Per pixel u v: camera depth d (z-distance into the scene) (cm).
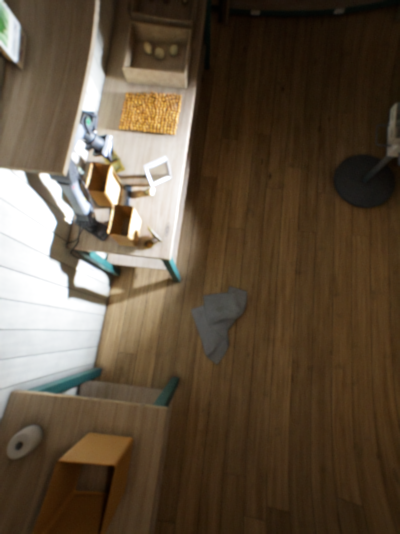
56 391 145.3
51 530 98.4
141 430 117.3
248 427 199.0
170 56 175.1
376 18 274.1
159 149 162.4
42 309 135.5
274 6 265.0
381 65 264.9
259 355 209.6
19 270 116.2
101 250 149.1
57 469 95.4
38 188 122.3
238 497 190.2
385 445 197.0
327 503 190.1
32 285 125.8
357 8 263.3
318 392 203.8
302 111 256.2
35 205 121.5
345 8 262.8
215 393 203.9
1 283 107.3
